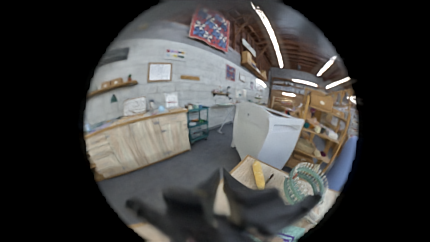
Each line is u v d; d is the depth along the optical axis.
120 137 0.542
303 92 4.448
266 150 0.716
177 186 0.803
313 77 3.444
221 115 2.821
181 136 1.320
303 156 0.879
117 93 0.595
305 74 3.960
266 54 4.337
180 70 1.396
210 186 0.059
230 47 2.082
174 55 1.143
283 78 5.415
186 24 0.935
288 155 0.840
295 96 5.188
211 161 1.352
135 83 0.816
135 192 0.452
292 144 0.775
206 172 1.114
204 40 1.322
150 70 0.943
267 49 3.697
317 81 3.260
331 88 2.246
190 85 1.703
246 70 3.166
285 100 5.999
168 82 1.319
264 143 0.667
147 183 0.675
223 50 1.830
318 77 3.032
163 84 1.256
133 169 0.742
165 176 0.898
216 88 2.299
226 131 2.582
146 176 0.771
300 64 3.391
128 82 0.623
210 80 2.054
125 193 0.333
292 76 5.003
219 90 2.409
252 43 2.982
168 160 1.219
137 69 0.747
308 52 1.759
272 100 6.944
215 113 2.583
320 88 3.234
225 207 0.201
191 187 0.837
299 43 1.526
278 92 6.288
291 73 4.962
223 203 0.217
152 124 0.903
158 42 0.764
